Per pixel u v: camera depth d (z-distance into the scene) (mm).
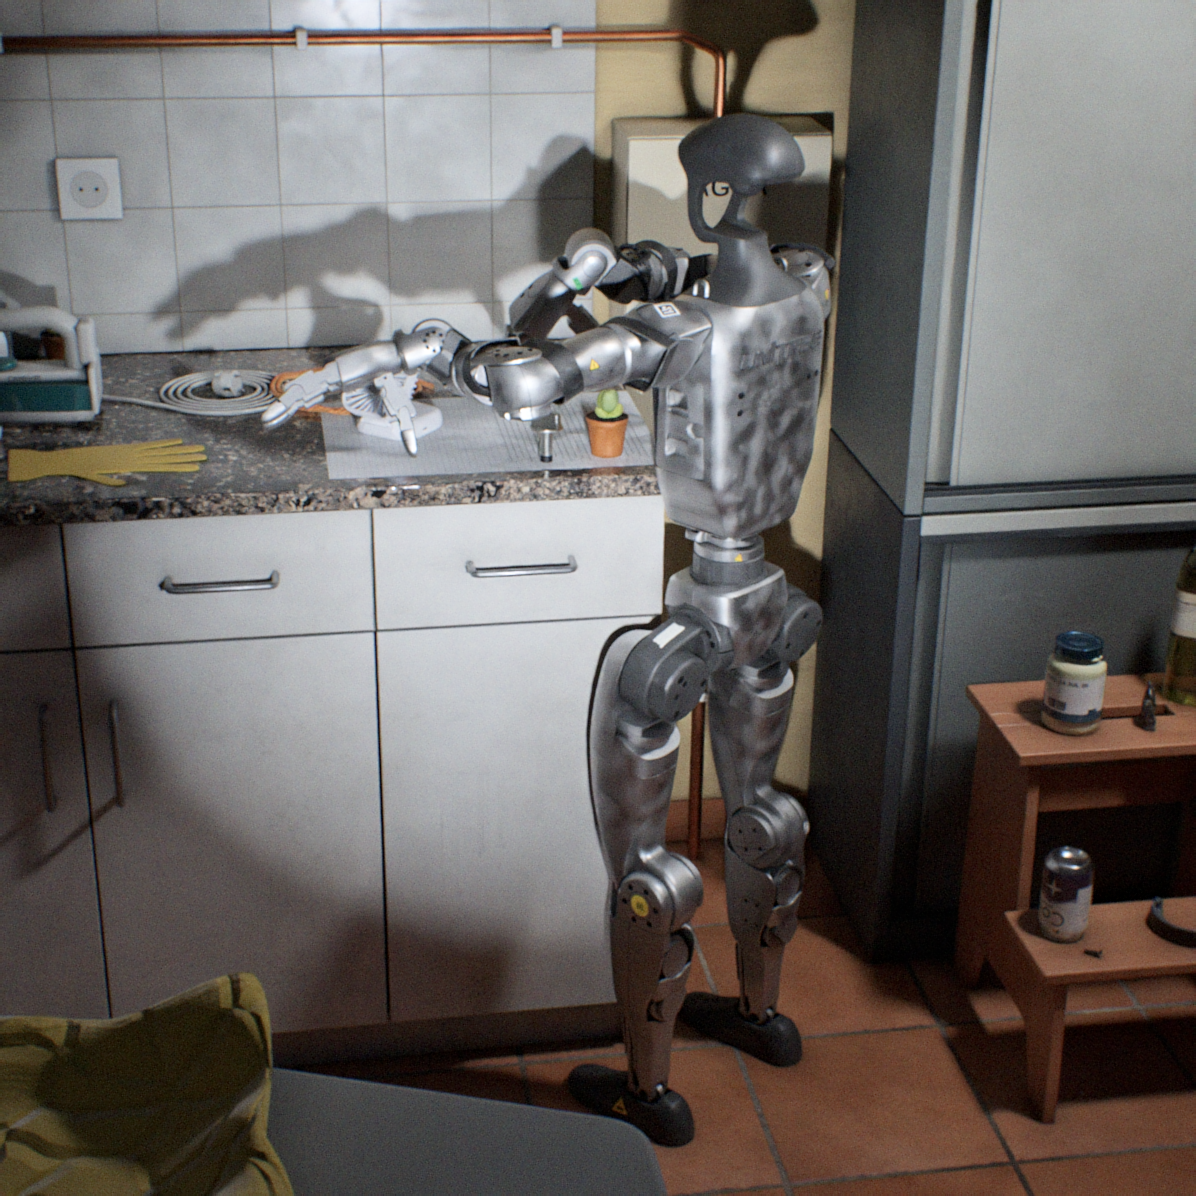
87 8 2733
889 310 2804
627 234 2843
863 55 2860
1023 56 2584
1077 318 2740
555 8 2833
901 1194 2607
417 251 2937
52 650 2482
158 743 2551
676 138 2805
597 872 2734
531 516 2512
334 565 2495
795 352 2360
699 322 2276
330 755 2597
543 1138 1333
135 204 2845
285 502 2431
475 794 2655
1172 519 2861
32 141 2789
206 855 2625
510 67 2855
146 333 2919
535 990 2793
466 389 2228
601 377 2205
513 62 2853
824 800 3292
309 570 2492
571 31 2824
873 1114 2753
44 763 2492
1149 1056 2882
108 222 2848
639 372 2243
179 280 2897
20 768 2533
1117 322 2752
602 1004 2881
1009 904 2815
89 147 2804
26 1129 1298
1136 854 3110
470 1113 1356
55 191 2820
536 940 2761
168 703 2531
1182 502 2860
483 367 2218
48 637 2471
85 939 2645
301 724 2573
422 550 2506
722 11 2883
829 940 3141
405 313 2970
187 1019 1328
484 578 2535
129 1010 2698
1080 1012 2979
